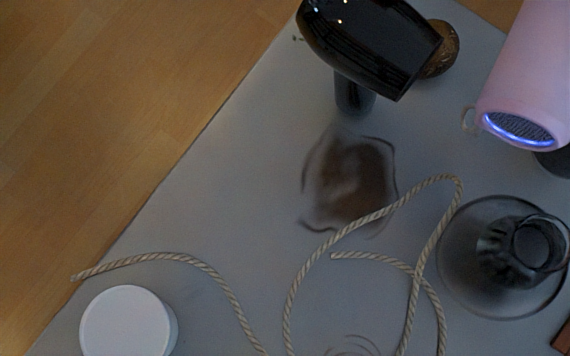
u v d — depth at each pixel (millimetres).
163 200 691
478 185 698
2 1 1708
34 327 1539
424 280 671
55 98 1655
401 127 710
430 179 682
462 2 1719
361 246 683
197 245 682
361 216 689
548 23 452
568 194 697
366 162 701
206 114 1650
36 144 1630
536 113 436
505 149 706
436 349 663
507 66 455
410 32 535
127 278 674
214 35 1694
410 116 713
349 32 537
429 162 703
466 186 697
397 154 704
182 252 680
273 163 701
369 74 547
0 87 1660
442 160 703
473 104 650
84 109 1650
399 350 656
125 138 1635
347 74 563
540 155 679
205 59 1681
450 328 667
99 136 1636
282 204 692
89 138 1635
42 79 1665
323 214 689
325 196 694
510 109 443
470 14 738
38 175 1614
